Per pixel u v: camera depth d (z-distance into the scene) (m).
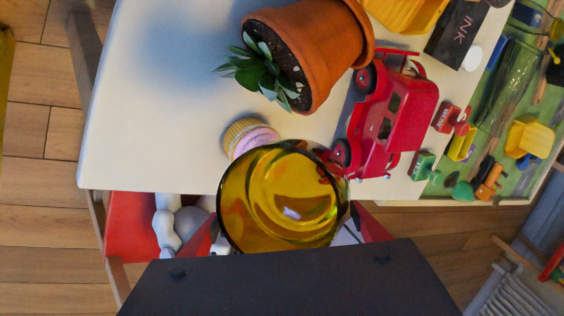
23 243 1.018
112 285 0.764
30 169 0.936
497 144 0.986
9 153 0.888
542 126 0.987
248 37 0.377
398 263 0.155
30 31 0.785
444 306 0.123
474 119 0.901
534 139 1.018
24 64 0.813
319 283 0.148
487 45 0.636
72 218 1.063
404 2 0.503
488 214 2.278
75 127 0.950
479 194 0.982
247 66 0.378
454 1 0.539
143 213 0.800
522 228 2.698
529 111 1.019
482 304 2.870
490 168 0.971
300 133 0.542
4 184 0.916
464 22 0.557
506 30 0.806
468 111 0.803
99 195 0.930
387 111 0.504
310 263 0.164
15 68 0.806
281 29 0.359
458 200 0.932
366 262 0.159
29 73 0.829
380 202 0.853
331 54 0.380
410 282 0.141
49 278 1.114
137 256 0.845
